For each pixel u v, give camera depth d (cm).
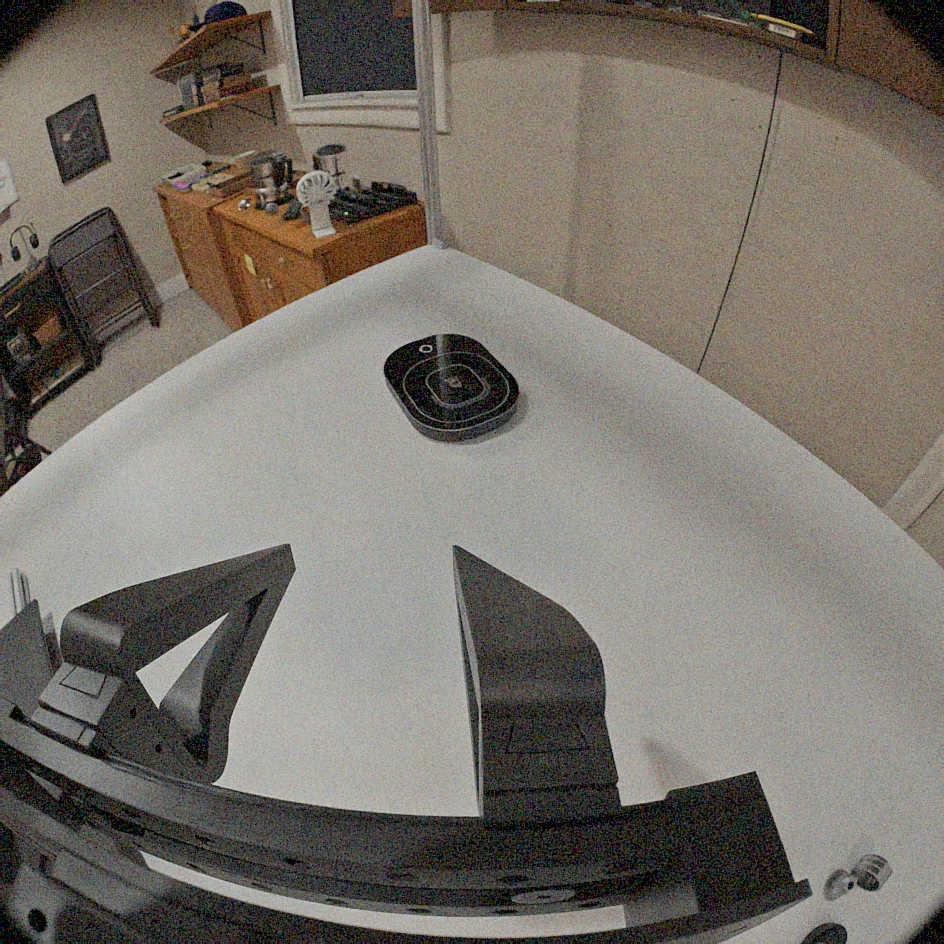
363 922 21.7
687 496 42.9
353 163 135.8
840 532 39.4
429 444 47.5
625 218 84.8
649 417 49.5
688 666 32.9
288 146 156.1
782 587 36.4
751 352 81.6
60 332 192.3
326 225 111.7
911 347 53.0
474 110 90.9
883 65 23.3
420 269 71.1
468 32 74.4
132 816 5.0
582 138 78.5
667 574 38.0
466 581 10.7
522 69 74.6
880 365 60.0
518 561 39.3
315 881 6.0
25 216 150.4
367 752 29.8
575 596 37.2
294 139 150.0
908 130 31.5
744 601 35.9
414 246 126.2
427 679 33.3
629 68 60.1
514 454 46.5
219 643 11.2
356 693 32.6
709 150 61.9
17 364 178.9
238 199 144.8
